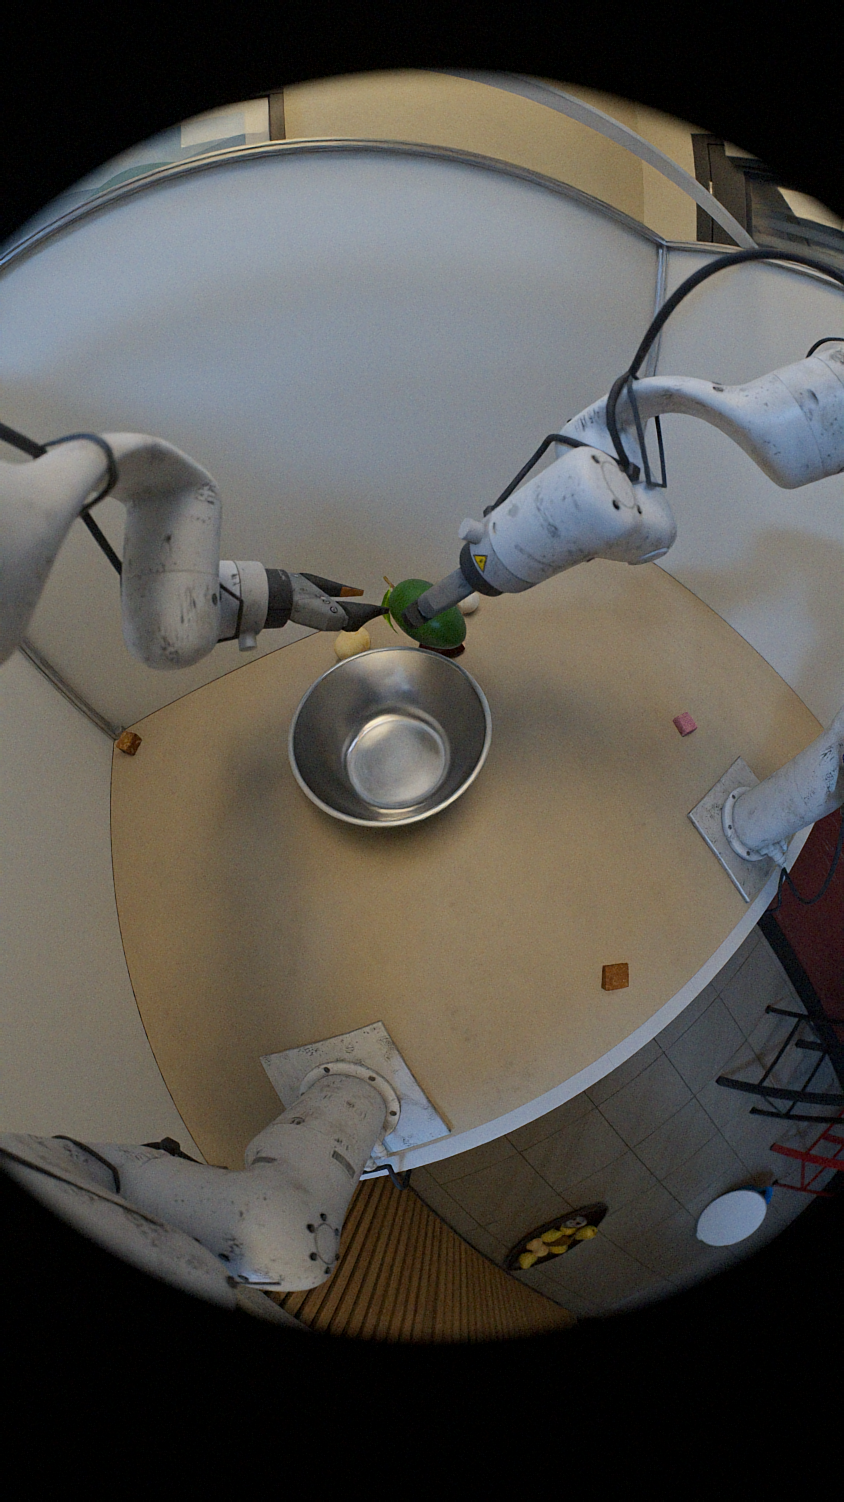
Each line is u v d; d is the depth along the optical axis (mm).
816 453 92
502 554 257
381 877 423
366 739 544
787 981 657
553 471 193
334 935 379
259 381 309
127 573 158
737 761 465
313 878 423
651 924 355
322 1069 259
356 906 401
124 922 357
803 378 67
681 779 470
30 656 338
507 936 372
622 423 203
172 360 221
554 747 520
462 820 464
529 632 665
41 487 55
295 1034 297
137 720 586
